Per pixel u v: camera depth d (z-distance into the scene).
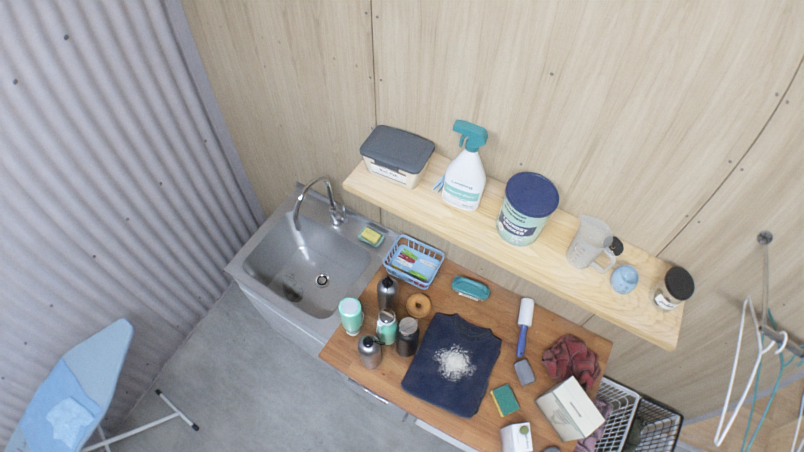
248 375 2.190
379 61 1.030
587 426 1.031
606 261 0.959
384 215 1.631
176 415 1.987
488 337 1.391
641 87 0.679
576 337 1.352
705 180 0.718
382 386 1.322
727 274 0.834
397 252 1.617
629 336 1.290
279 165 1.826
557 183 1.000
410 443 1.973
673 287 0.798
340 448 1.960
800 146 0.496
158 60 1.366
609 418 1.596
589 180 0.929
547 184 0.916
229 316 2.403
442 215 1.049
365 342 1.194
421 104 1.068
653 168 0.790
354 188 1.105
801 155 0.504
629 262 0.954
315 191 1.799
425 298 1.466
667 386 1.375
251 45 1.265
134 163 1.486
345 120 1.305
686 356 1.169
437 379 1.278
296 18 1.062
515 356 1.367
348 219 1.692
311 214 1.775
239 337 2.325
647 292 0.902
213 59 1.457
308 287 1.874
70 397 1.238
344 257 1.847
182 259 2.020
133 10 1.161
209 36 1.352
